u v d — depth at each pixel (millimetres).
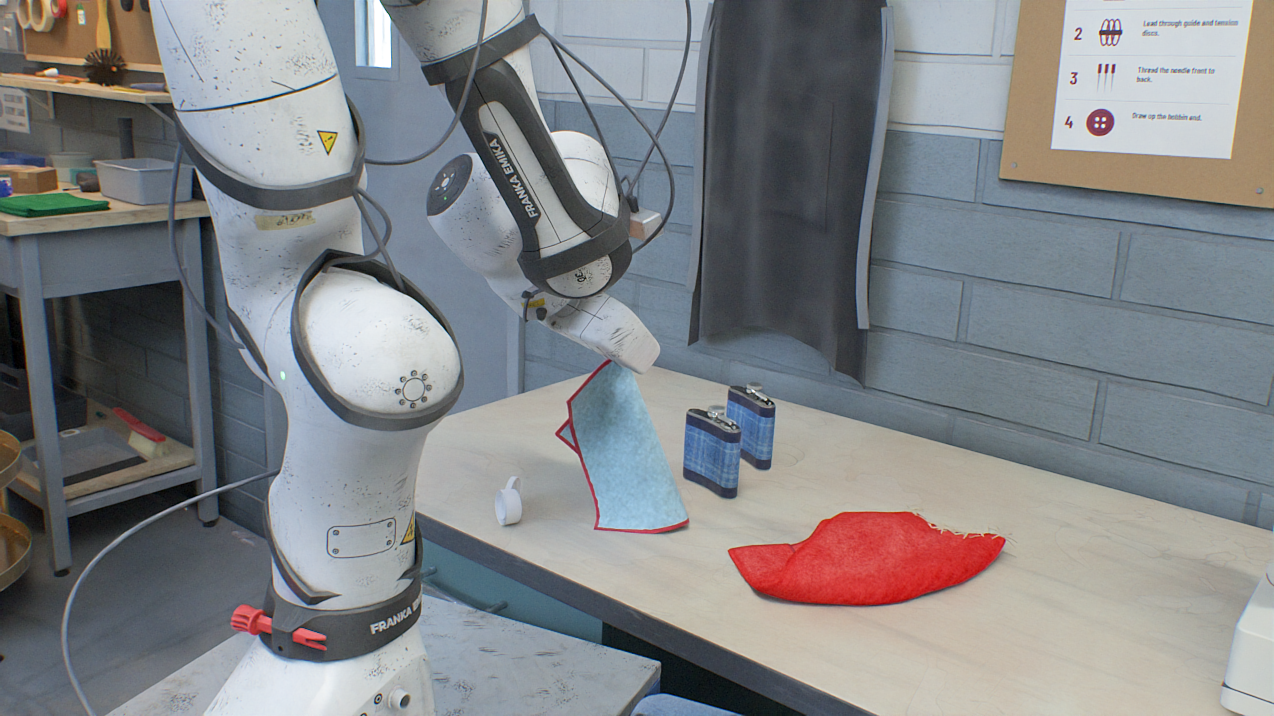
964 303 1569
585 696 963
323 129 719
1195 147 1326
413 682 858
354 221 810
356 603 819
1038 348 1510
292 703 793
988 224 1523
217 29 671
